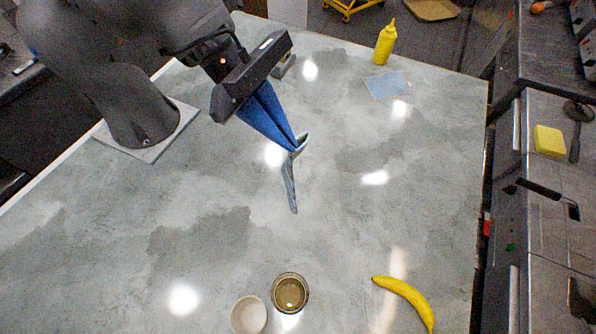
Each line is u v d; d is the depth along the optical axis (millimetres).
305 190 801
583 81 1152
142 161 845
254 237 720
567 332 637
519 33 1356
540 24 1403
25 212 747
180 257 688
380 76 1084
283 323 611
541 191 787
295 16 1719
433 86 1068
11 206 759
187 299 635
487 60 1712
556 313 659
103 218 742
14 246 695
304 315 620
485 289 879
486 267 950
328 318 618
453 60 2622
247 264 681
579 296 673
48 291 638
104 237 713
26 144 1173
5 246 695
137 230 725
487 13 2193
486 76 1676
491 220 1012
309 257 693
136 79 744
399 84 1063
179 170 832
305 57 1158
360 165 853
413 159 870
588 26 1262
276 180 818
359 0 3249
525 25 1394
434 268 683
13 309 616
